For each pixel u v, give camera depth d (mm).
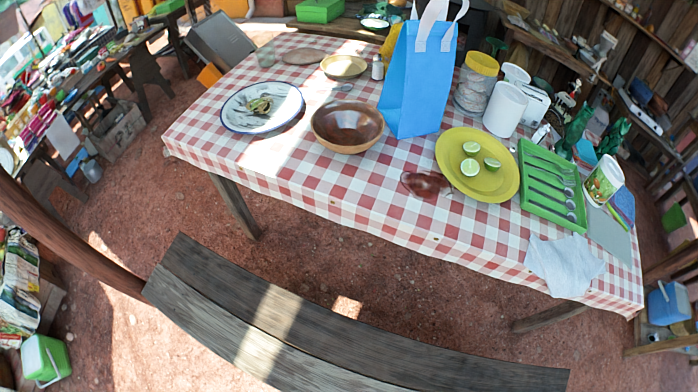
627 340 726
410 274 1186
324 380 586
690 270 626
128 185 1511
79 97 1078
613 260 410
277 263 1229
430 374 579
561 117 633
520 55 1631
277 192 623
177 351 956
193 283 733
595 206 501
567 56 1213
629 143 1528
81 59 1370
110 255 1211
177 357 938
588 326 882
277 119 673
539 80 1864
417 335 1025
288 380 584
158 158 1637
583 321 910
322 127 612
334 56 828
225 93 766
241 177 642
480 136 619
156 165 1599
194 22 1729
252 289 732
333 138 625
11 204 247
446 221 509
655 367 515
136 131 1768
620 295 351
